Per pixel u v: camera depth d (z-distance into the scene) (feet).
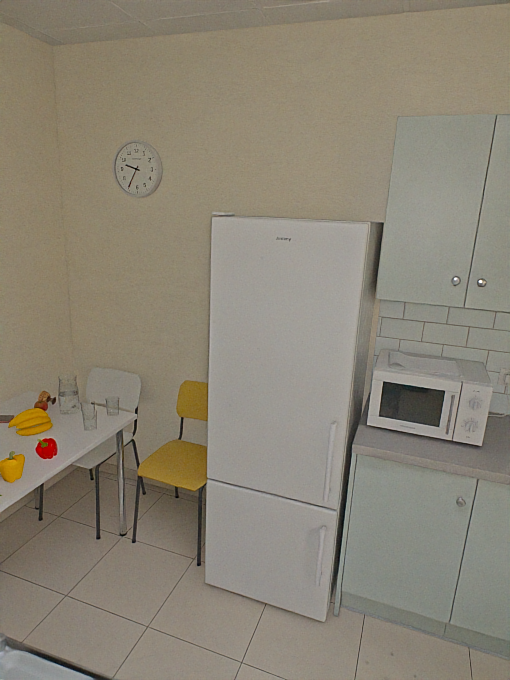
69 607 6.952
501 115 5.442
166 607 7.028
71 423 7.595
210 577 7.265
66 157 8.885
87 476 10.336
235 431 6.445
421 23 6.402
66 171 8.961
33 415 7.234
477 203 5.747
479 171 5.657
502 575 5.953
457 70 6.391
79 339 9.867
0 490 5.749
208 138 7.834
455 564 6.138
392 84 6.702
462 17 6.227
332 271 5.439
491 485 5.722
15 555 7.928
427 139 5.765
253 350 6.045
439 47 6.398
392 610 6.886
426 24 6.385
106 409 8.178
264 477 6.465
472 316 7.073
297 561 6.619
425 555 6.255
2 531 8.492
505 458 5.890
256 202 7.817
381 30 6.586
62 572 7.607
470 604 6.203
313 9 6.448
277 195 7.666
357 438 6.247
